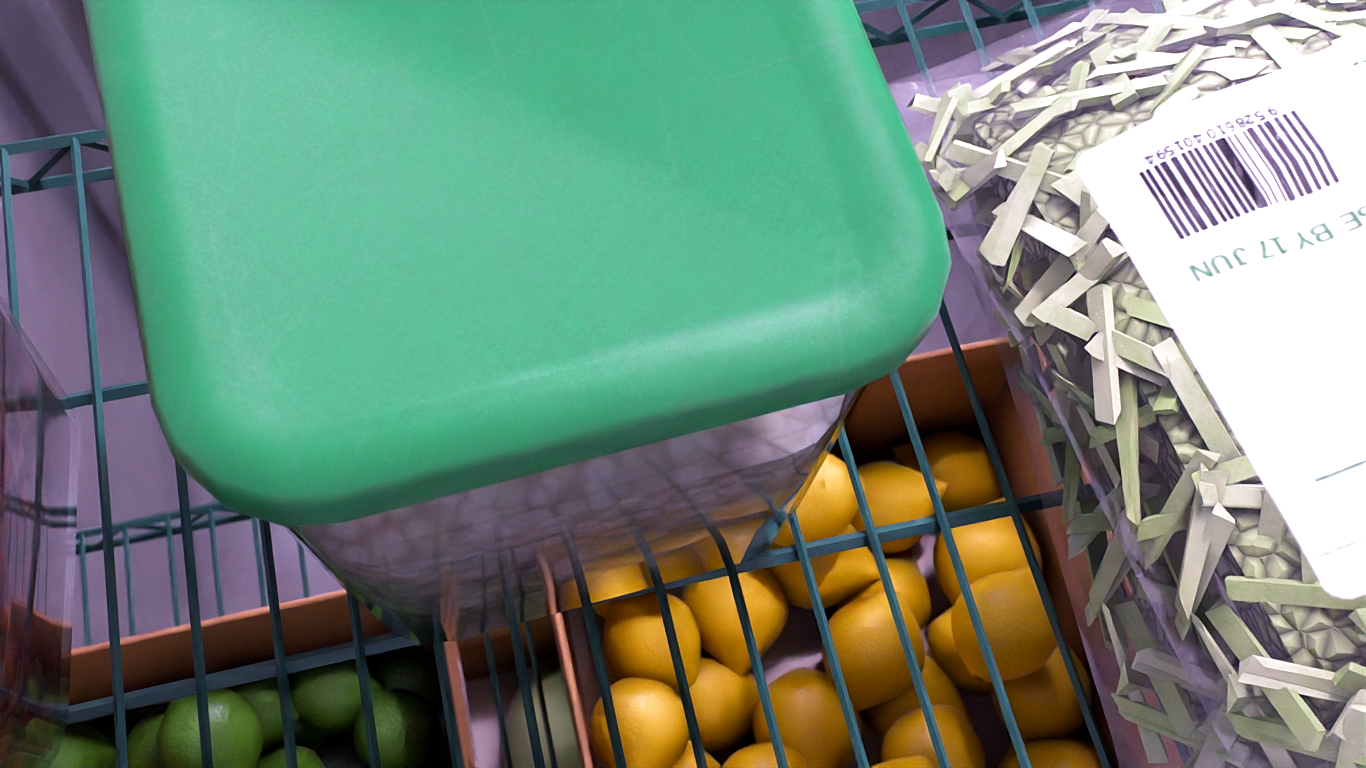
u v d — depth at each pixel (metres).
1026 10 0.614
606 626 0.842
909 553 0.903
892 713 0.839
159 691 0.489
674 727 0.808
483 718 1.289
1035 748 0.812
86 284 0.548
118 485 1.695
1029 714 0.818
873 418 0.890
